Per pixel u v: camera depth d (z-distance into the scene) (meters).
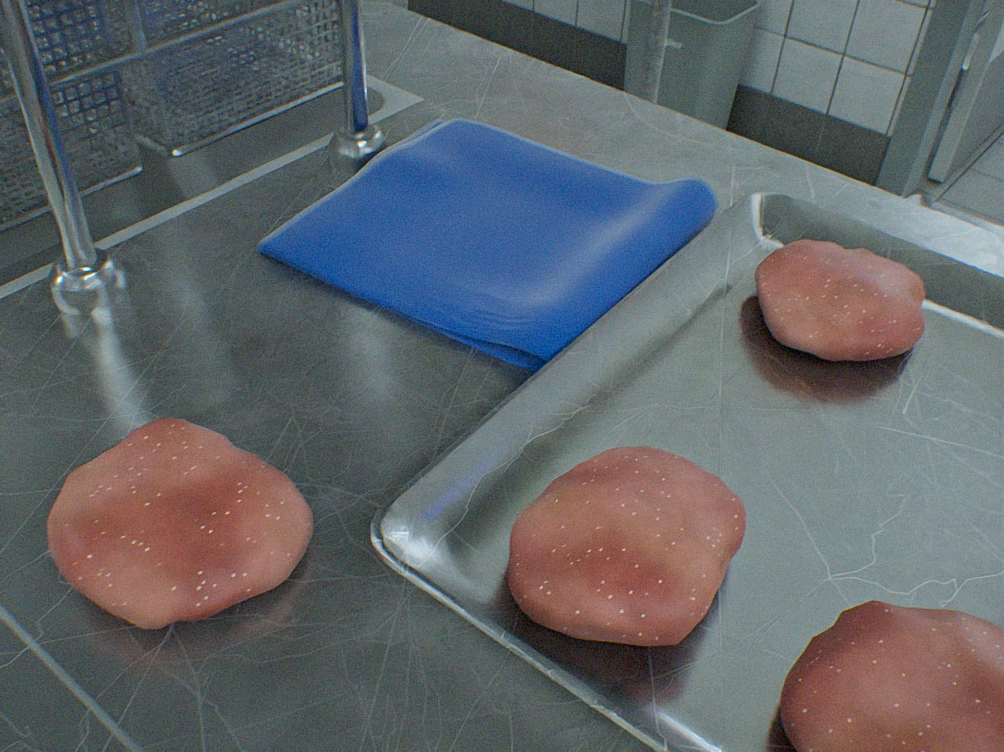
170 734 0.313
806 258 0.478
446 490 0.381
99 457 0.367
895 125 2.311
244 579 0.340
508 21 2.909
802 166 0.607
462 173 0.565
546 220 0.533
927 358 0.467
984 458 0.418
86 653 0.333
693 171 0.596
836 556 0.375
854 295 0.460
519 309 0.463
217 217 0.537
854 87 2.337
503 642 0.322
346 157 0.569
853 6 2.245
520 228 0.526
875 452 0.418
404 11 0.764
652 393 0.440
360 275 0.491
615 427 0.423
